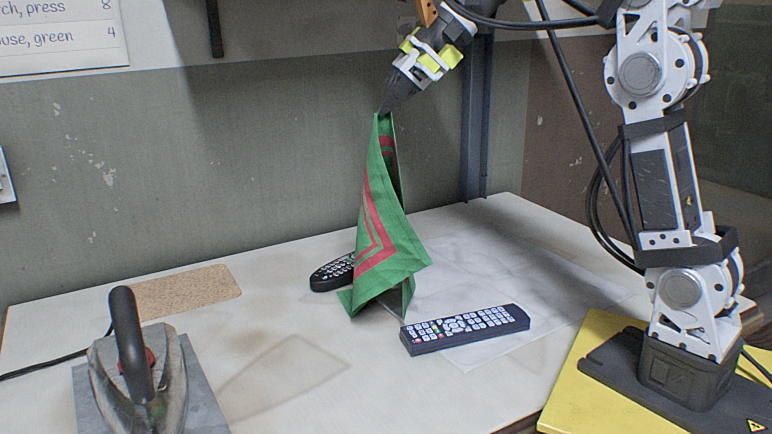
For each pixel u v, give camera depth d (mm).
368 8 1030
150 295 903
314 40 1001
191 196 985
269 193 1056
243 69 957
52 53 809
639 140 568
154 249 984
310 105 1038
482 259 1003
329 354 753
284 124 1025
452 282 928
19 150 832
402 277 747
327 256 1029
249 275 966
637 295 876
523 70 1257
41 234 886
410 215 1206
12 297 894
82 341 789
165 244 991
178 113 928
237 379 707
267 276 962
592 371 662
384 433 616
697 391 584
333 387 690
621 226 1628
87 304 884
